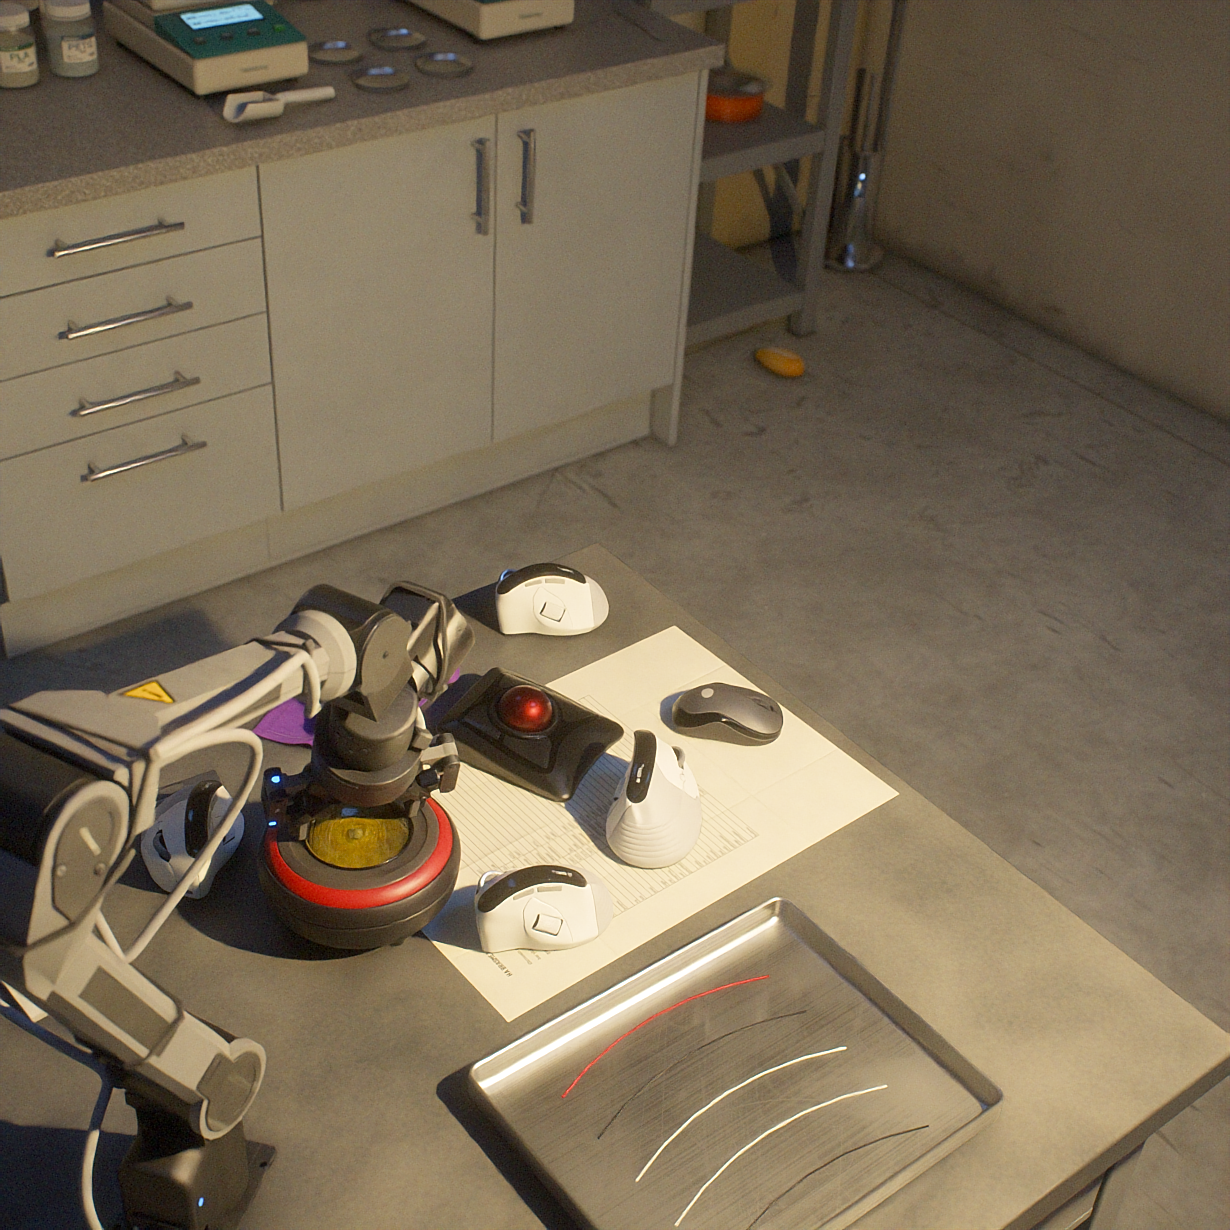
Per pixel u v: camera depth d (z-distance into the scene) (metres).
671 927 1.351
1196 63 3.583
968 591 3.234
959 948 1.350
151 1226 1.078
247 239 2.718
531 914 1.296
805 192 4.445
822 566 3.273
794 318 4.021
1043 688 3.010
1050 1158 1.197
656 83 3.073
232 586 3.112
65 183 2.437
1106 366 4.002
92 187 2.465
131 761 0.847
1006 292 4.201
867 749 2.850
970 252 4.250
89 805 0.824
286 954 1.305
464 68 2.890
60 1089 1.195
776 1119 1.205
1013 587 3.254
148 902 1.340
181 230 2.633
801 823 1.454
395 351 3.013
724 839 1.433
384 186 2.823
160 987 1.005
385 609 1.065
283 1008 1.264
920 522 3.417
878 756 2.837
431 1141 1.178
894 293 4.249
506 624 1.630
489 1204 1.141
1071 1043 1.280
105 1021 0.929
